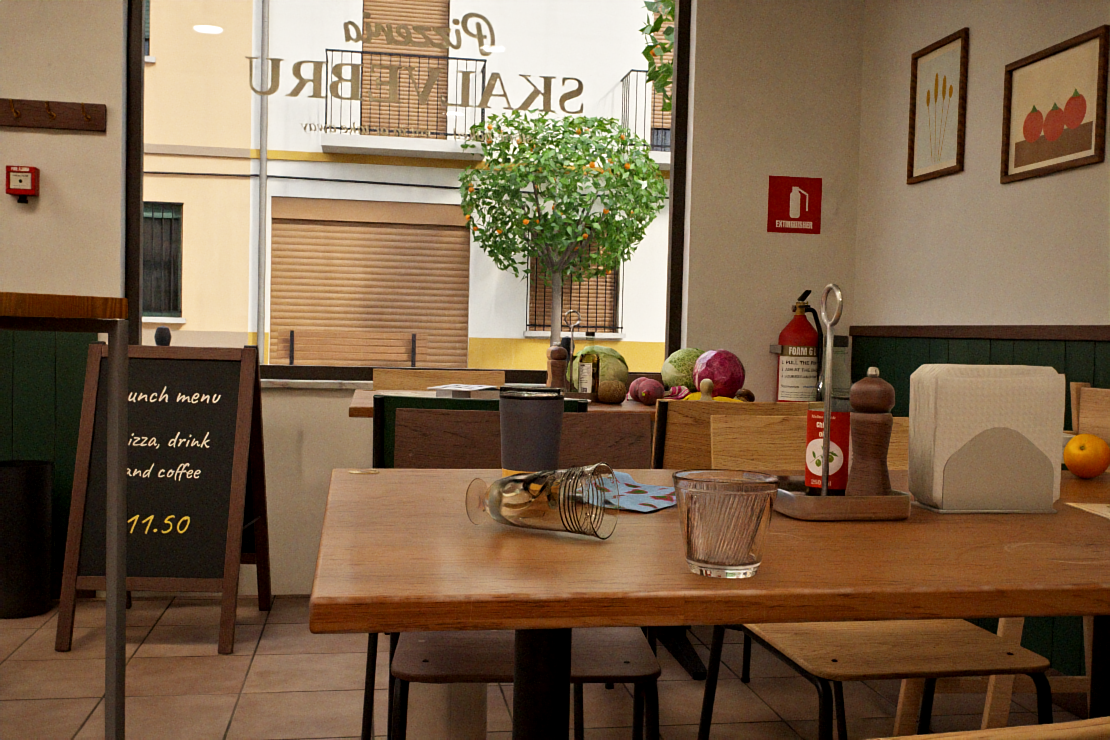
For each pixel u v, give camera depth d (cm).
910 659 170.5
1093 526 120.9
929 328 357.2
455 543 102.0
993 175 326.0
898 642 179.9
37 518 349.9
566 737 121.0
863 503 120.1
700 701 285.7
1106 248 275.3
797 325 401.4
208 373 333.0
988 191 328.4
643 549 101.5
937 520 122.2
